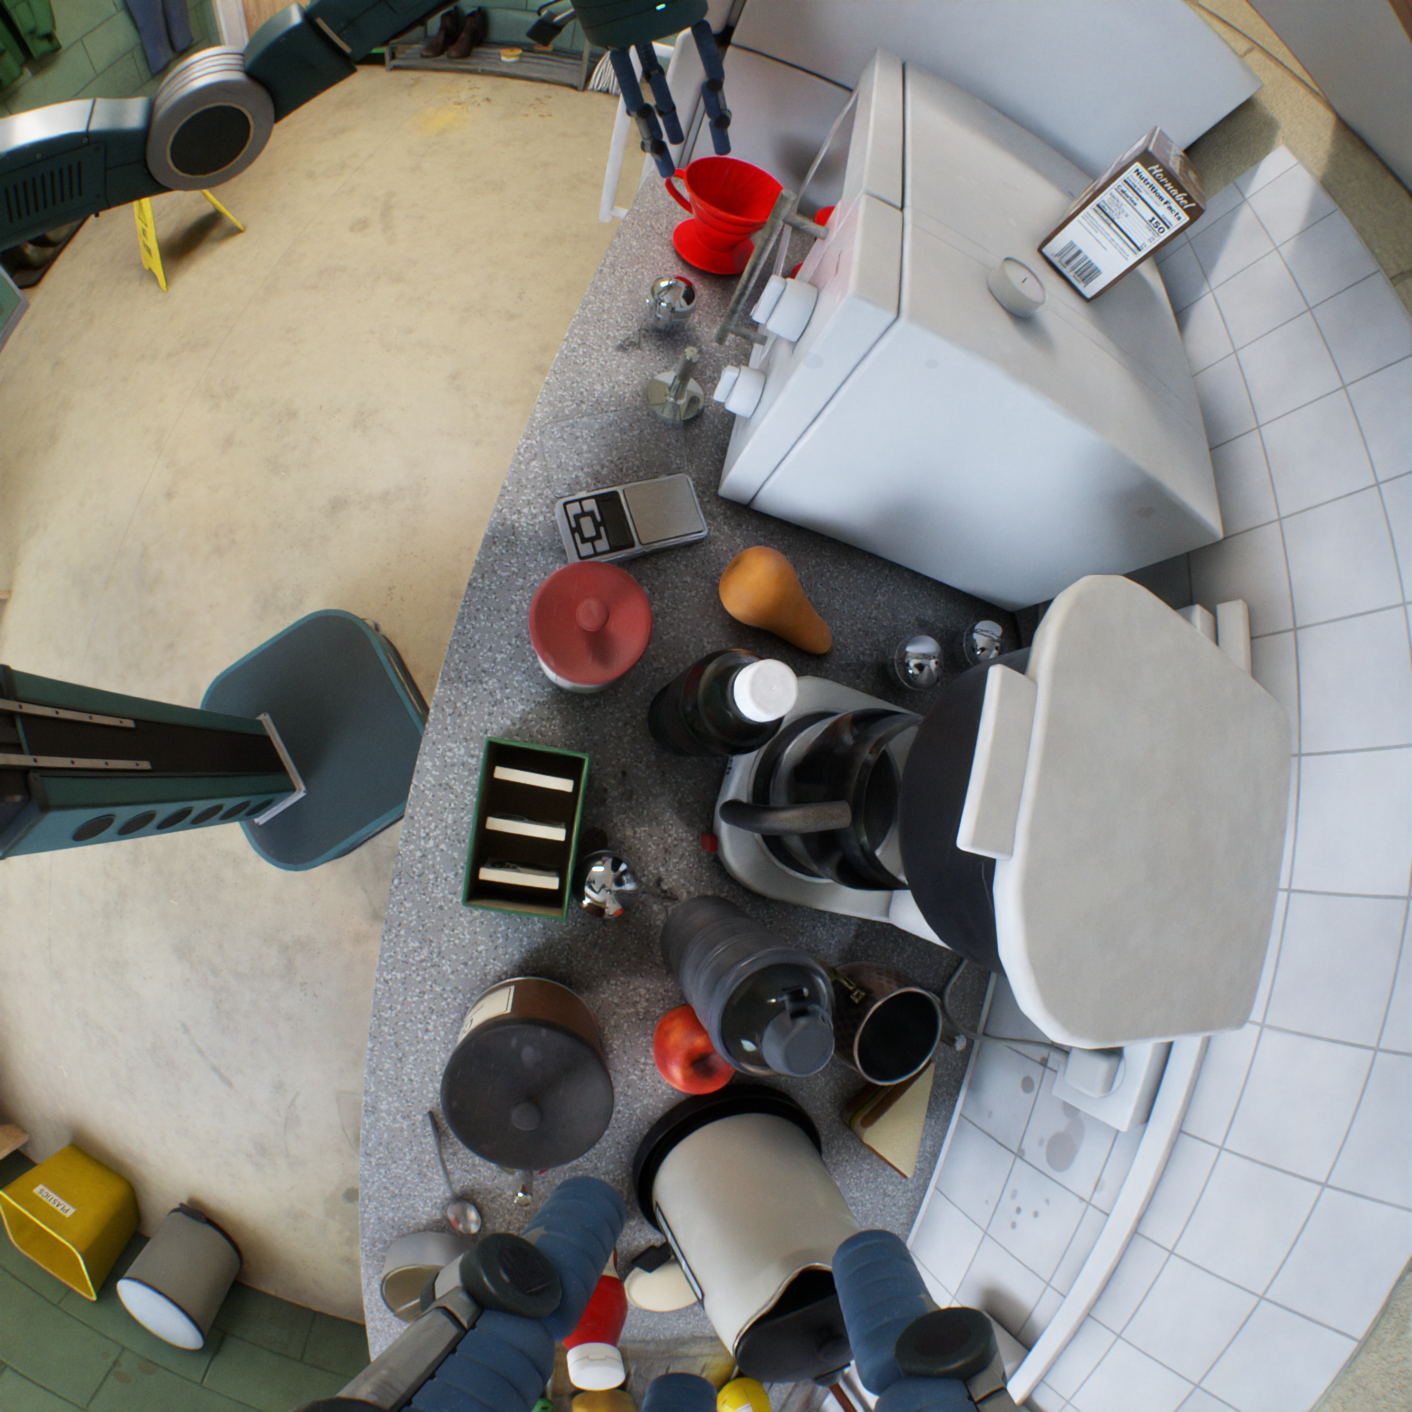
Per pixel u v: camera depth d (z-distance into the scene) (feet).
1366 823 0.721
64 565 3.101
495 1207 1.204
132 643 3.328
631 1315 1.234
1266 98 0.674
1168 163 0.654
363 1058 3.525
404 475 4.181
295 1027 3.397
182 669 3.470
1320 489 0.920
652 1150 1.295
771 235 1.105
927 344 0.872
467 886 1.160
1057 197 1.136
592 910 1.253
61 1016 2.552
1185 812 0.605
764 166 1.900
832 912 1.600
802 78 1.437
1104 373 0.999
